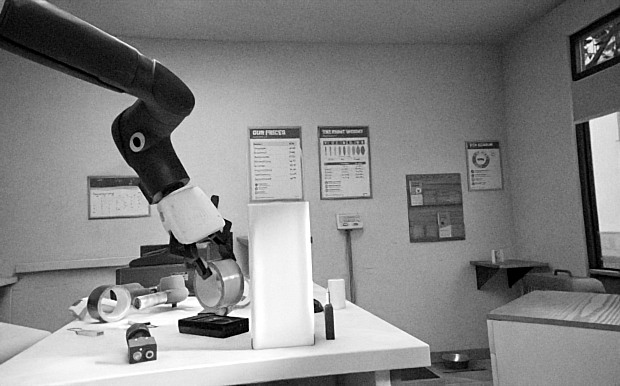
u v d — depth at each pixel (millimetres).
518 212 4374
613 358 1736
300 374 882
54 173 3829
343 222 4102
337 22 3881
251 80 4150
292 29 3972
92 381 825
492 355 1953
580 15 3639
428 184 4327
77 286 3788
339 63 4295
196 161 4015
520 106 4307
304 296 958
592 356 1769
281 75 4198
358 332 1053
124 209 3884
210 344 1009
